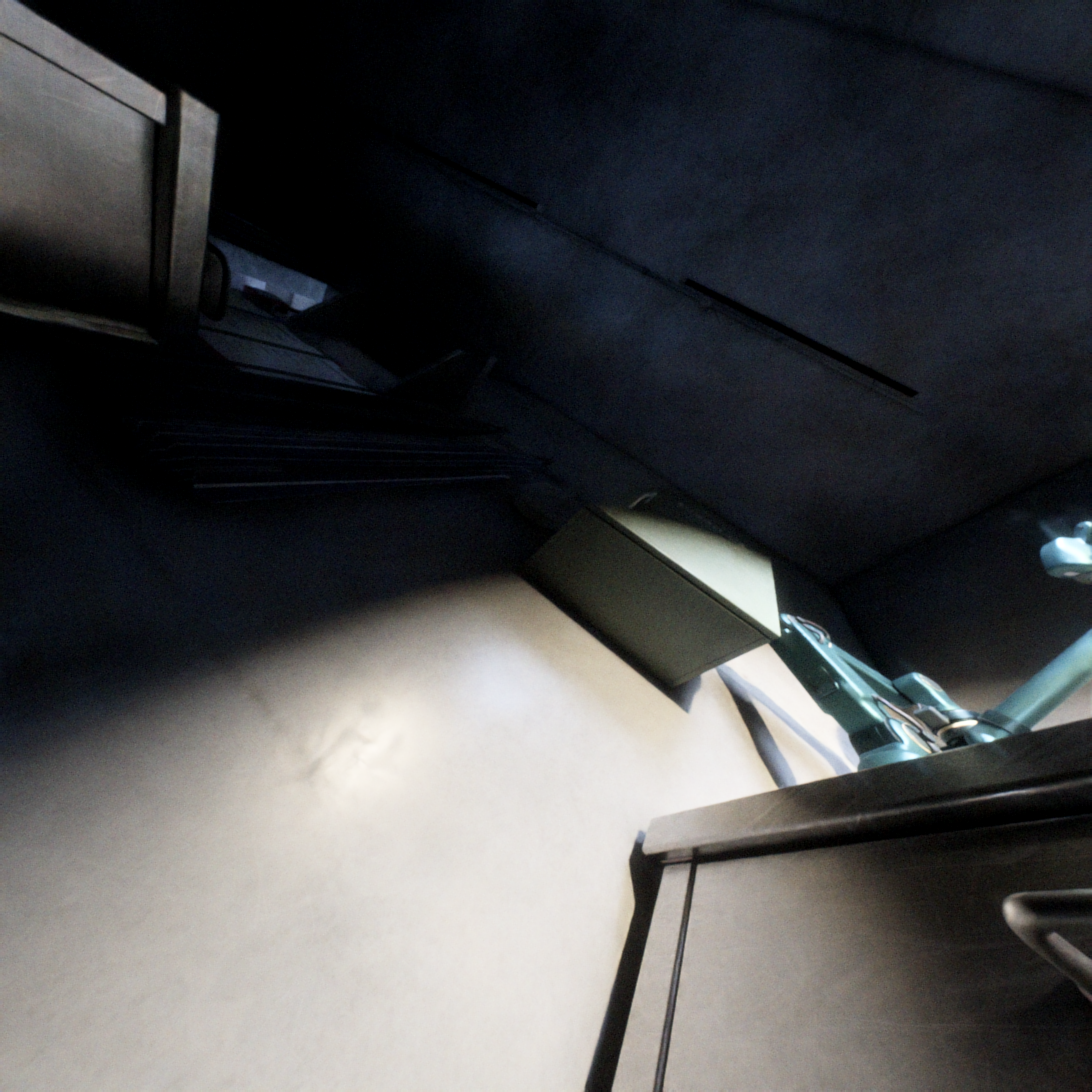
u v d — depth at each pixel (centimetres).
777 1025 18.4
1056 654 85.9
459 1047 21.1
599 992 25.8
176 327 56.8
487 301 246.9
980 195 141.0
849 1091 15.2
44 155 40.7
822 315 171.5
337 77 251.6
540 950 26.1
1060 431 148.2
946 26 128.2
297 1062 18.4
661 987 23.4
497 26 199.3
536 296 230.7
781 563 190.3
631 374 217.7
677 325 199.7
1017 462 156.0
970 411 158.2
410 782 30.5
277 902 22.1
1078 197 131.2
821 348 145.1
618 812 37.3
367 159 258.7
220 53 260.8
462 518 69.5
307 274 196.0
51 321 49.4
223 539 40.6
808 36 149.7
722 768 49.5
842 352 171.9
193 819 23.2
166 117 42.0
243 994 19.2
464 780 32.7
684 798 42.5
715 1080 18.1
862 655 125.9
